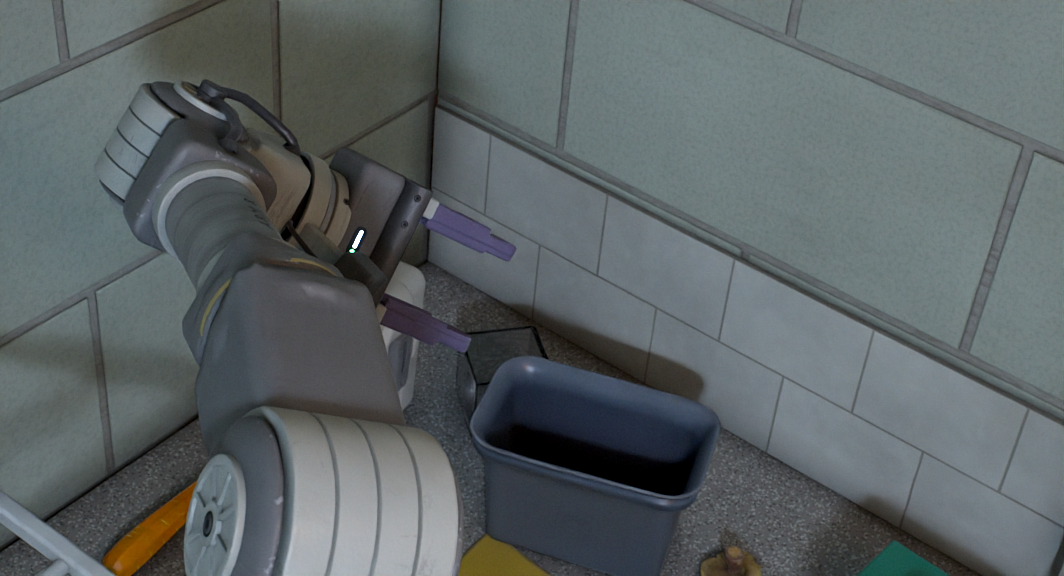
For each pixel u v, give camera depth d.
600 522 1.483
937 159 1.394
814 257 1.525
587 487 1.442
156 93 0.924
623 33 1.544
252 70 1.485
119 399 1.541
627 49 1.550
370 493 0.650
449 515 0.665
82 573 0.978
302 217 0.965
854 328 1.525
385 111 1.681
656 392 1.523
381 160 1.714
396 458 0.668
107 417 1.543
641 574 1.509
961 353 1.475
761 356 1.614
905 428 1.542
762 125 1.492
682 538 1.573
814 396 1.595
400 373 1.585
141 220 0.875
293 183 0.955
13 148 1.298
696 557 1.556
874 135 1.422
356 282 0.763
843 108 1.429
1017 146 1.342
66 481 1.533
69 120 1.332
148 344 1.539
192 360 1.605
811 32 1.414
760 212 1.540
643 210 1.627
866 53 1.390
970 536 1.555
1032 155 1.341
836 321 1.534
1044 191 1.346
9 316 1.377
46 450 1.490
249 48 1.469
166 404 1.603
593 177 1.655
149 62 1.376
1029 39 1.293
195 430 1.632
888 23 1.364
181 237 0.837
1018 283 1.401
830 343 1.551
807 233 1.517
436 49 1.706
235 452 0.663
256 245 0.761
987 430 1.484
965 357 1.475
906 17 1.351
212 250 0.803
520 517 1.515
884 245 1.469
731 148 1.527
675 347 1.683
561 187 1.679
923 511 1.576
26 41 1.261
